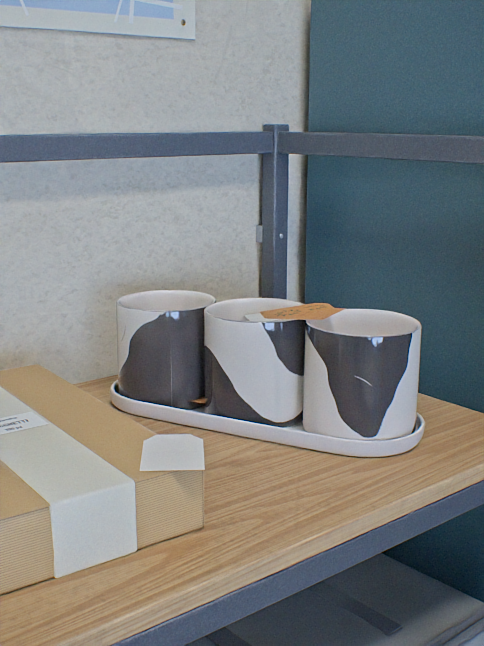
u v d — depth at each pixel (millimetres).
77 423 756
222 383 886
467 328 1049
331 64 1161
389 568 1041
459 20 990
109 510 626
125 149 1022
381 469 804
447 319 1071
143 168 1092
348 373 816
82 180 1039
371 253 1156
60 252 1039
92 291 1078
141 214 1103
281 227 1203
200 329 934
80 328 1077
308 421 864
